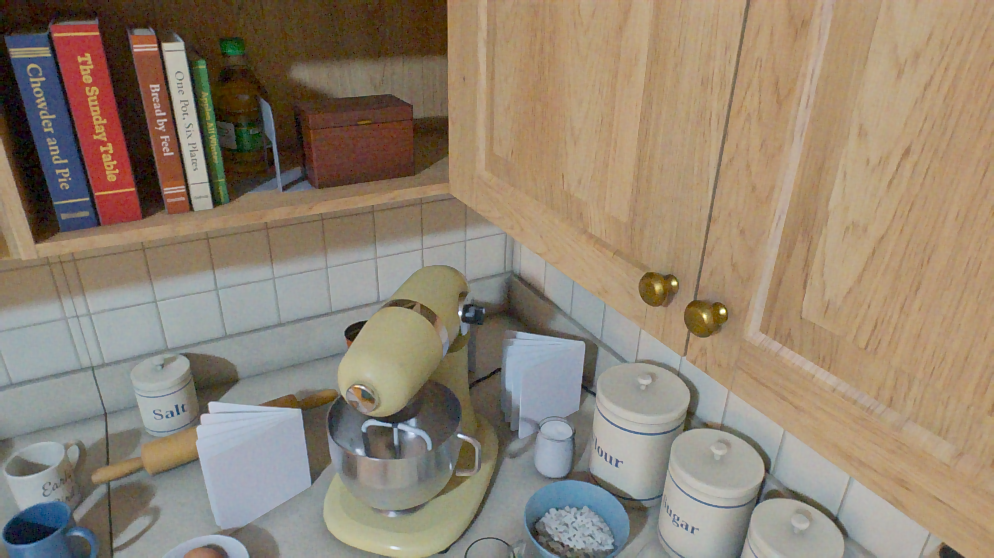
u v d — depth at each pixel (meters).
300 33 1.144
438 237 1.470
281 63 1.148
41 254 0.811
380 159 1.040
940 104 0.393
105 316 1.187
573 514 1.010
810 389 0.516
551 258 0.821
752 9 0.494
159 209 0.919
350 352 0.864
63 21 0.812
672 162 0.600
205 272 1.245
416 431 0.972
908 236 0.426
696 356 0.624
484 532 1.016
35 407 1.178
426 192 1.042
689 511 0.924
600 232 0.732
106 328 1.197
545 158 0.789
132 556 0.960
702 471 0.916
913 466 0.453
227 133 1.045
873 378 0.473
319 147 0.984
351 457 0.897
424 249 1.464
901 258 0.433
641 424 0.990
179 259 1.211
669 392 1.037
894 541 0.838
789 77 0.478
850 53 0.439
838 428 0.501
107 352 1.215
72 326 1.167
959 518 0.432
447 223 1.467
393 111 1.018
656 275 0.613
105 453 1.152
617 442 1.023
